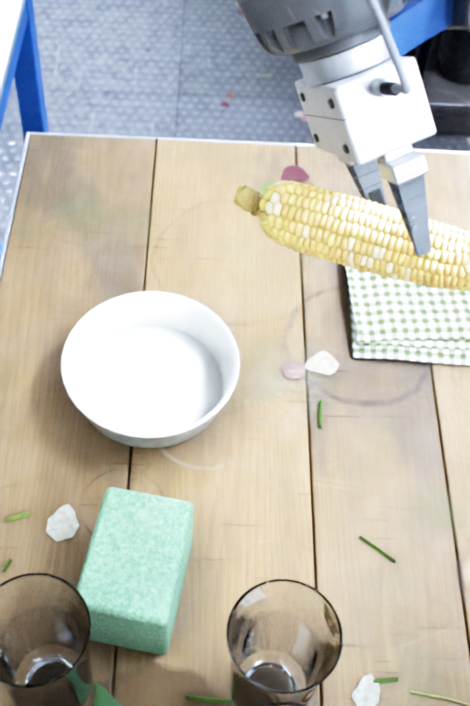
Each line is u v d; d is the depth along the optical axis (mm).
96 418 860
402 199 564
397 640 793
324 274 1030
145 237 1049
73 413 909
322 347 971
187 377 936
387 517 861
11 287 997
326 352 966
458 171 1139
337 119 558
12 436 891
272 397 932
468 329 977
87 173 1104
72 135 1143
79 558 822
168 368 941
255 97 2586
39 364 941
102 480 868
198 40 2725
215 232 1059
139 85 2592
